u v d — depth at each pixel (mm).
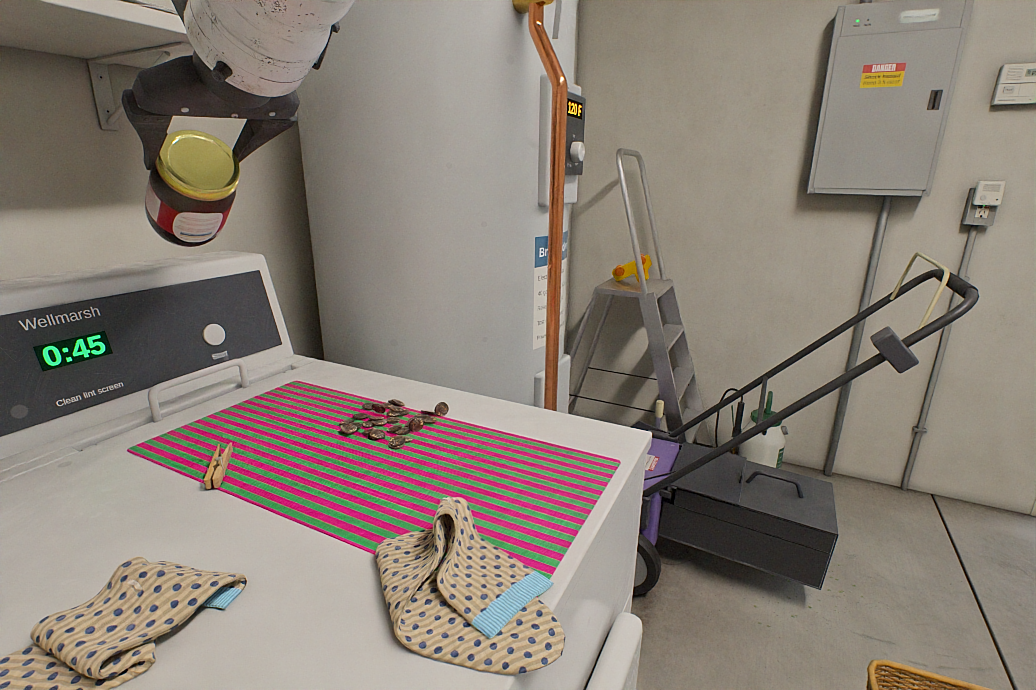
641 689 1276
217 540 414
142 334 648
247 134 527
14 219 676
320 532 425
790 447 2282
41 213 701
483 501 466
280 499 465
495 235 831
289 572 382
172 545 408
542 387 962
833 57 1749
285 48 360
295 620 340
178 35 597
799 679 1302
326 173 826
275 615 344
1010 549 1764
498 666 306
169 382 626
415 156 768
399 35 719
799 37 1871
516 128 800
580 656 463
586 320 2108
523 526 433
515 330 902
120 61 715
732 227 2146
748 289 2183
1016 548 1768
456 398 684
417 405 662
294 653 317
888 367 2030
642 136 2206
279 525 433
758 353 2235
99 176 755
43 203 701
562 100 717
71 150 720
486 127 776
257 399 671
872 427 2113
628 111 2204
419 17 712
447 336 857
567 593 379
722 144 2079
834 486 2129
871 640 1413
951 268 1856
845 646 1395
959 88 1714
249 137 526
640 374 2505
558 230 772
